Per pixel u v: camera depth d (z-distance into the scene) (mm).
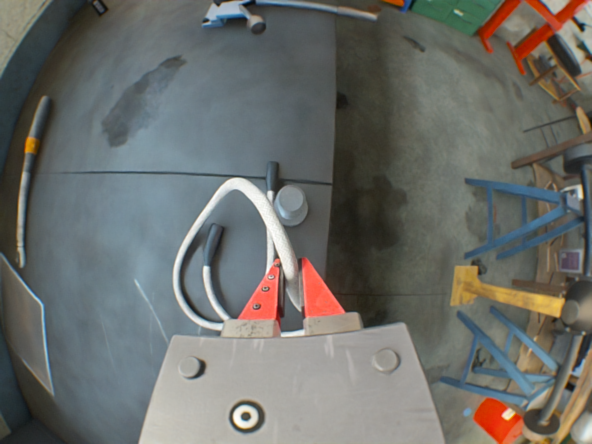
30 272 202
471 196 1144
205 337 53
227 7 212
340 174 1139
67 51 238
